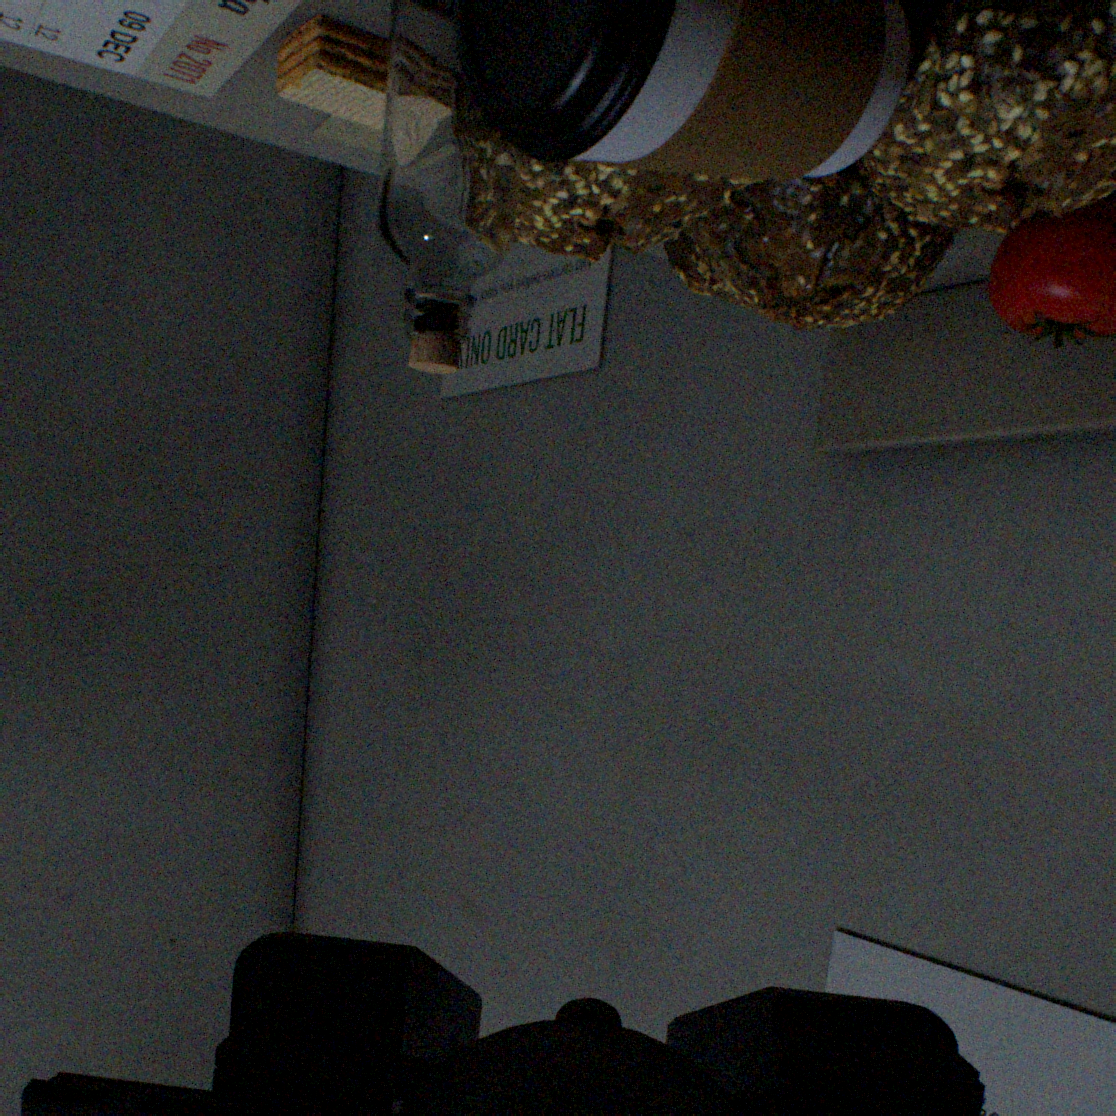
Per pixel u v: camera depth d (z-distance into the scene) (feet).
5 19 1.267
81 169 3.399
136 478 3.657
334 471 3.880
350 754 3.850
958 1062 0.621
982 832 1.964
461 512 3.252
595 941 2.824
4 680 3.598
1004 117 1.064
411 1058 0.628
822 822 2.242
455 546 3.283
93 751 3.775
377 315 3.608
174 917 4.028
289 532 3.931
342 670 3.878
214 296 3.653
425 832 3.468
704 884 2.511
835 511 2.194
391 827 3.637
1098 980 1.808
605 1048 0.537
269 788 4.095
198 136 3.531
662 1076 0.519
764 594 2.345
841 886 2.210
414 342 1.185
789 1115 0.608
